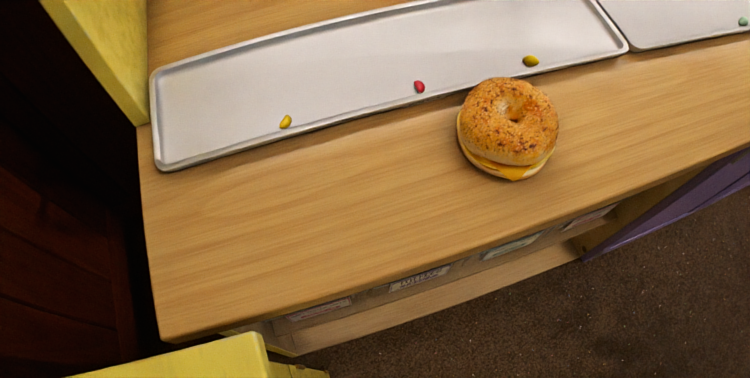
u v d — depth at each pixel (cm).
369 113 44.6
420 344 119.6
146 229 40.7
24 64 67.9
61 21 30.3
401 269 39.4
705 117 46.9
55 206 92.1
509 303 124.2
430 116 46.1
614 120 46.3
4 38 61.2
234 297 38.1
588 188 42.7
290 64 48.5
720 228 133.3
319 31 50.2
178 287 38.4
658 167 43.8
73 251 95.2
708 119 46.8
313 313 82.8
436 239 40.5
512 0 53.4
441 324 121.9
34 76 71.3
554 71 49.0
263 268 39.3
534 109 40.9
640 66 49.9
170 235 40.4
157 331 119.8
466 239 40.5
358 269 39.3
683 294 123.9
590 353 117.4
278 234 40.6
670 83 48.9
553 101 47.2
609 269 128.0
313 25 49.4
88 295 96.1
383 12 50.6
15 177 78.1
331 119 44.0
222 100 46.5
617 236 100.4
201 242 40.2
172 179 42.9
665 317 121.0
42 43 66.0
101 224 114.4
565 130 45.6
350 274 39.1
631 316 121.6
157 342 118.4
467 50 49.5
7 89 70.8
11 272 69.2
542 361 117.0
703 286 124.8
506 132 39.2
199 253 39.8
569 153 44.4
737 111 47.5
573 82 48.4
